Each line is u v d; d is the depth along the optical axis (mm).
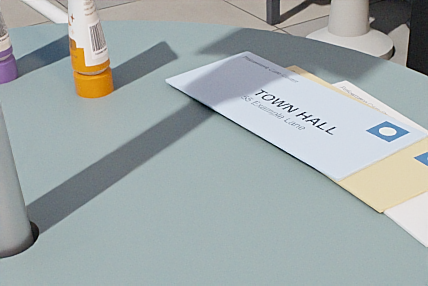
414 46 1042
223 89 702
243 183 576
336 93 684
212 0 3002
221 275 484
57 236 528
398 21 2711
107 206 558
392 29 2647
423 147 599
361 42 2383
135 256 505
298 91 691
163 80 746
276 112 657
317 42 812
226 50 804
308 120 642
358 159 583
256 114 656
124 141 642
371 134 616
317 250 501
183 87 710
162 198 564
